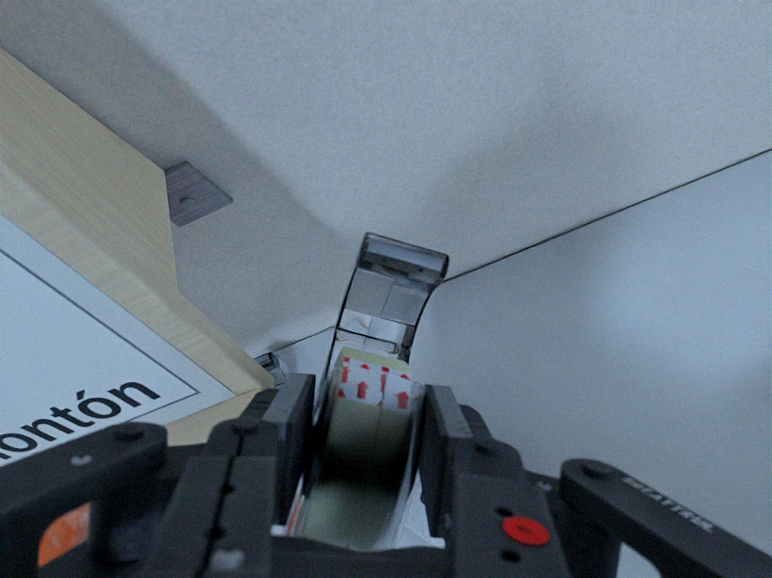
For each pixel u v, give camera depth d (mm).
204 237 290
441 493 103
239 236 299
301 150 251
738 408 342
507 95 258
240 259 321
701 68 284
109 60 182
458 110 258
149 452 83
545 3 215
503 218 373
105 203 184
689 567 68
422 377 415
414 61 222
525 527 61
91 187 180
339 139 251
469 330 417
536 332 400
